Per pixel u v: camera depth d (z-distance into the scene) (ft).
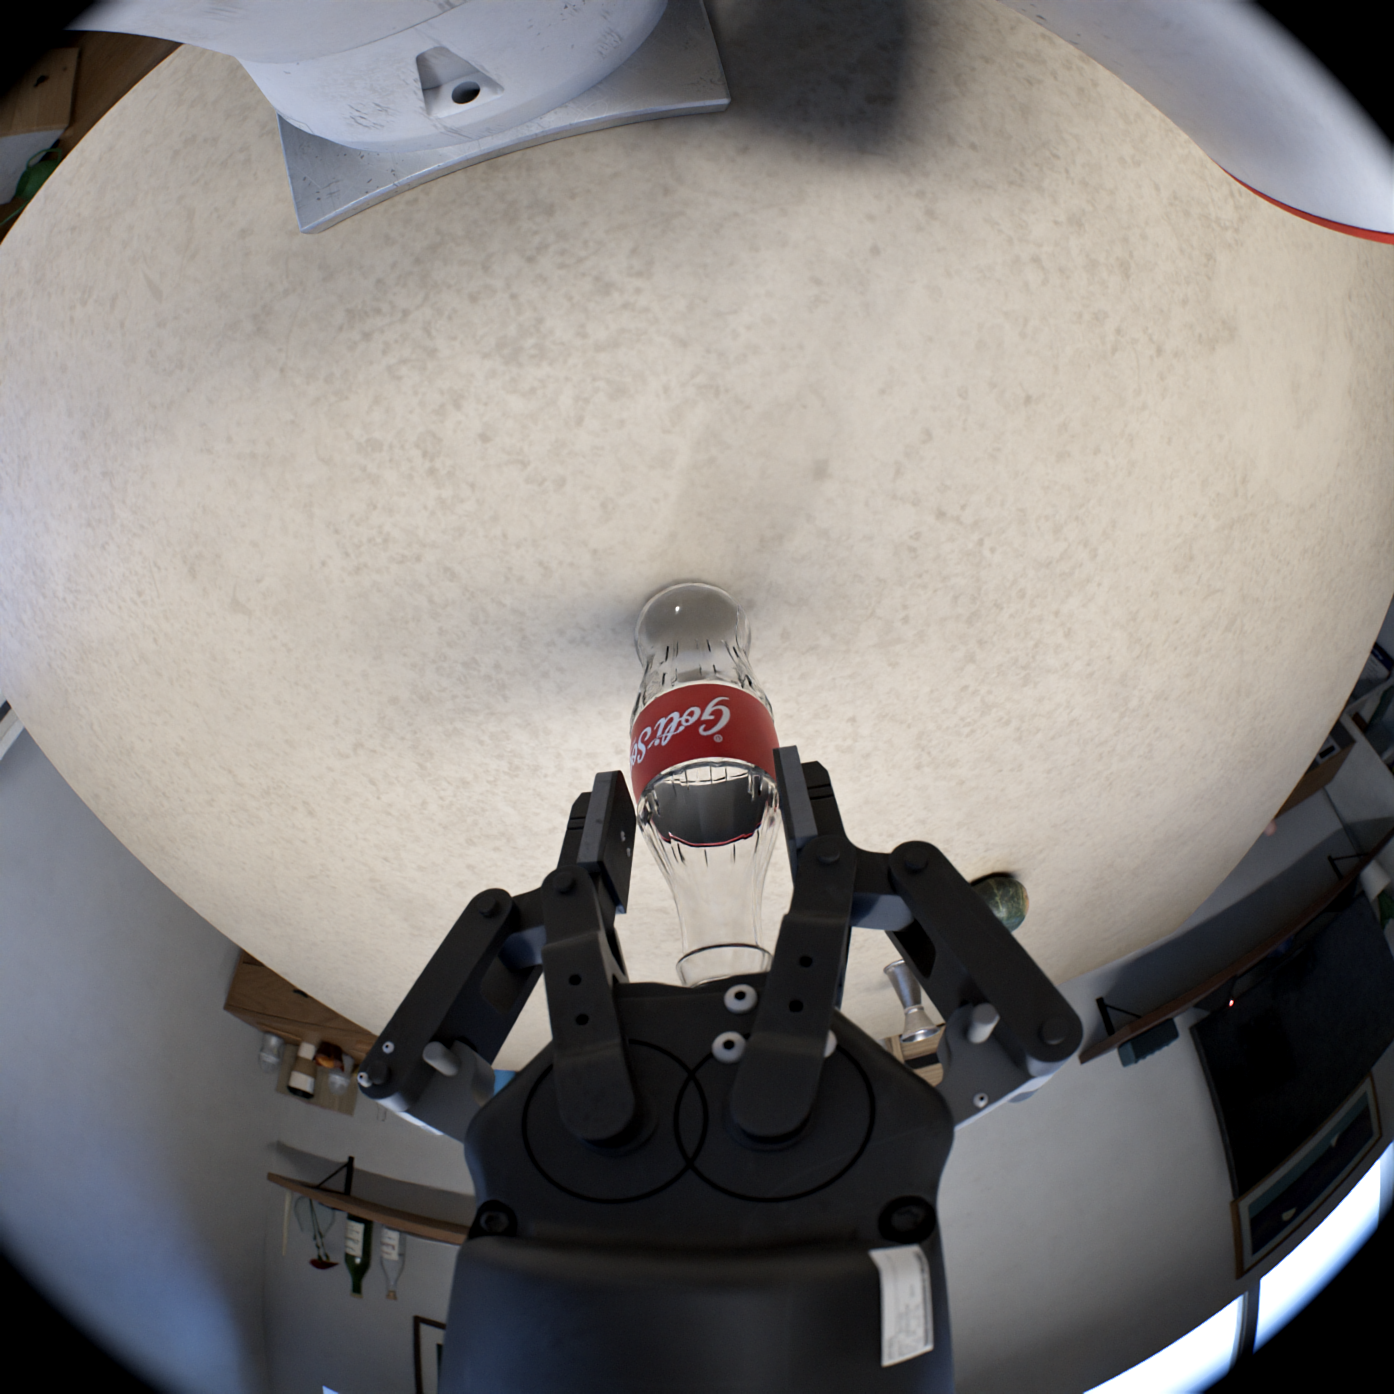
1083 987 3.630
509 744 1.004
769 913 1.445
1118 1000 3.385
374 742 0.994
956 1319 1.637
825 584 0.823
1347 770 3.249
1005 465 0.699
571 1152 0.220
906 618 0.865
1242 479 0.666
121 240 0.348
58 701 0.894
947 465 0.703
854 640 0.889
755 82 0.382
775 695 0.954
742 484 0.723
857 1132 0.206
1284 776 1.395
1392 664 3.243
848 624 0.869
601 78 0.351
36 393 0.443
